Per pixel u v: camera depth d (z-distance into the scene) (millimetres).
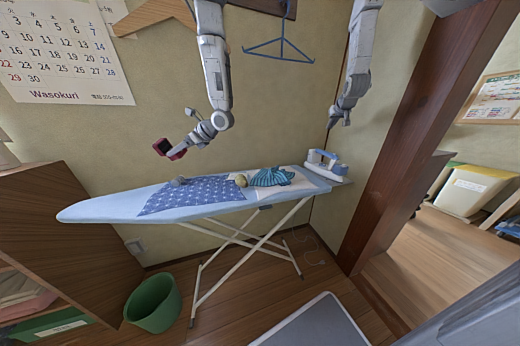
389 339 652
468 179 1350
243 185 527
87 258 581
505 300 139
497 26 352
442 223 1383
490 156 1433
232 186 574
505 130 1339
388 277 908
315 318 570
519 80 1241
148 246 846
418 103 474
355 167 750
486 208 1495
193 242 950
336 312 588
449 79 404
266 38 585
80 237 565
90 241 602
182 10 452
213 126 414
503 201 1395
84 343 635
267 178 641
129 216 401
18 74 419
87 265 577
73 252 535
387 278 902
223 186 574
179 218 403
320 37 651
